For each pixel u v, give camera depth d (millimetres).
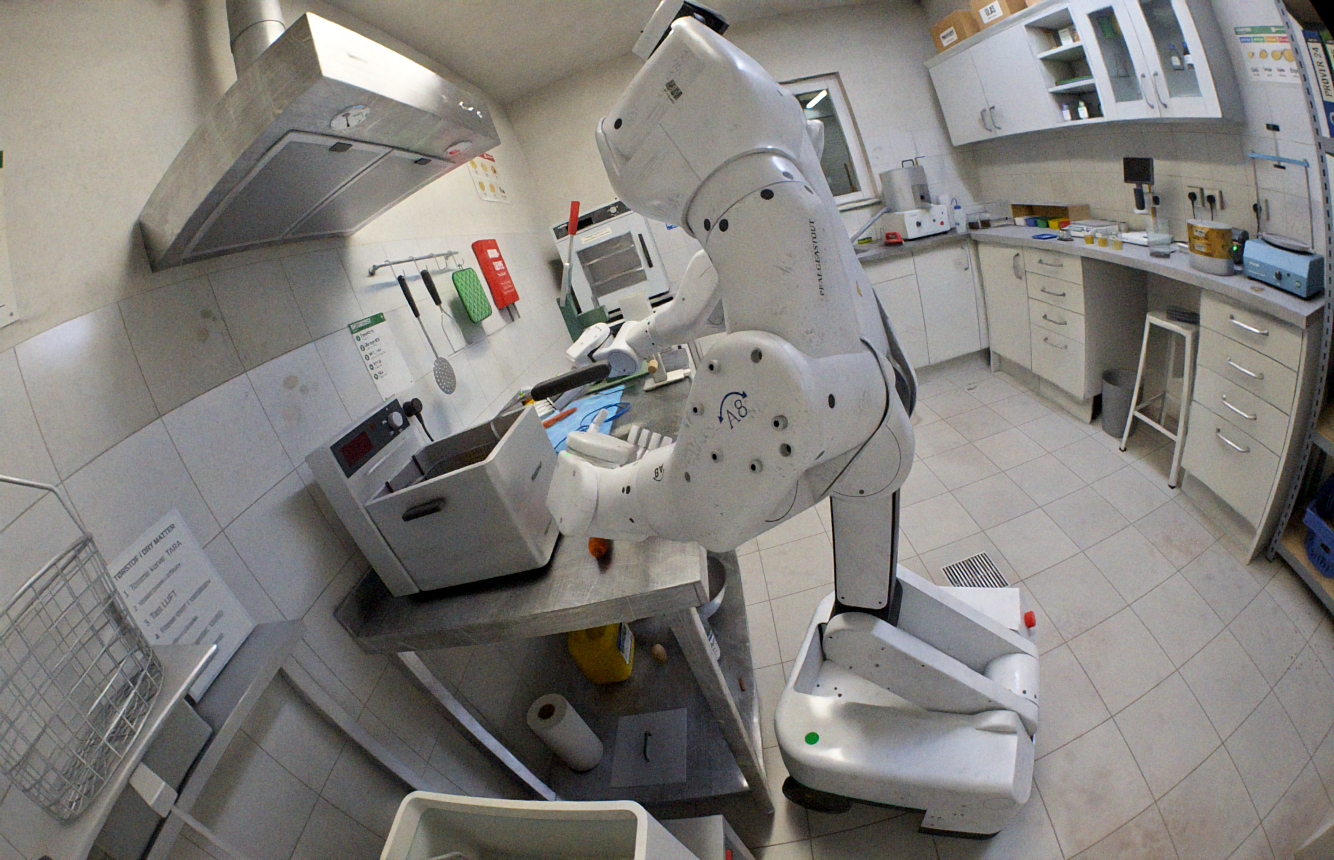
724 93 224
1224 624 536
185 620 384
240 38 405
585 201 2737
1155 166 866
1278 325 346
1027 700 608
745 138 235
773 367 229
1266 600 430
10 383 165
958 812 584
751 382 241
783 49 2154
